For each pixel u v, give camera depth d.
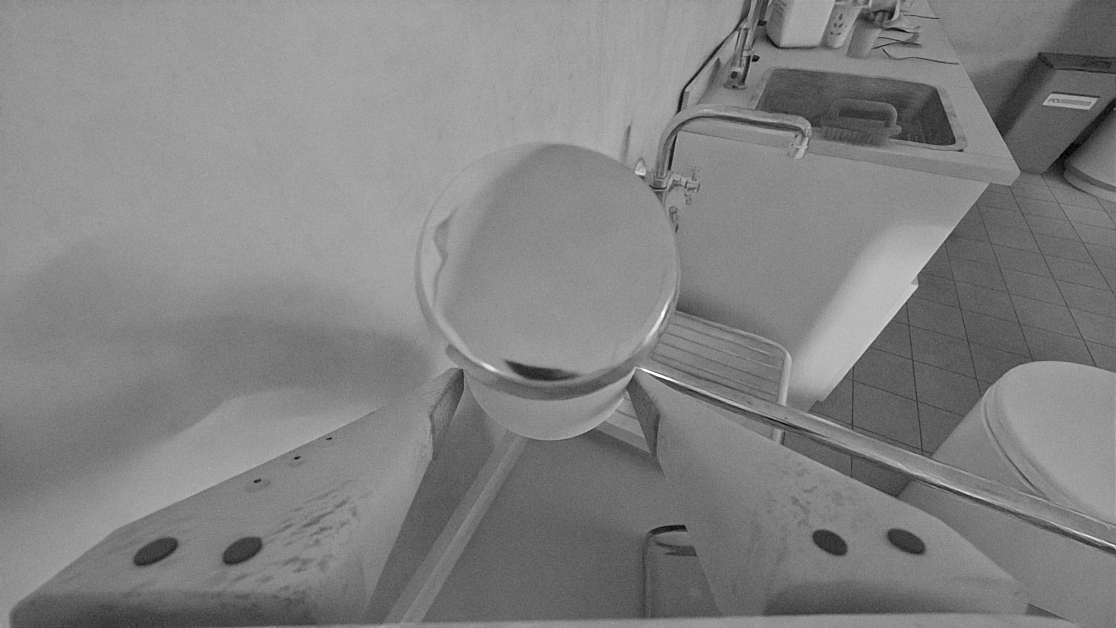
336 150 0.227
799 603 0.055
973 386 1.463
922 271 1.897
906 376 1.498
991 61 2.490
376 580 0.071
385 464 0.080
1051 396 0.838
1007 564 0.866
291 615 0.052
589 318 0.059
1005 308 1.723
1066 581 0.776
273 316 0.224
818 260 1.010
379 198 0.263
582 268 0.060
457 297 0.059
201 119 0.169
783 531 0.062
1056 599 0.809
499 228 0.061
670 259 0.061
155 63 0.152
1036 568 0.815
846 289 1.026
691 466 0.083
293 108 0.200
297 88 0.199
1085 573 0.740
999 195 2.334
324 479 0.073
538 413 0.112
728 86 1.065
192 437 0.205
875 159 0.821
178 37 0.155
